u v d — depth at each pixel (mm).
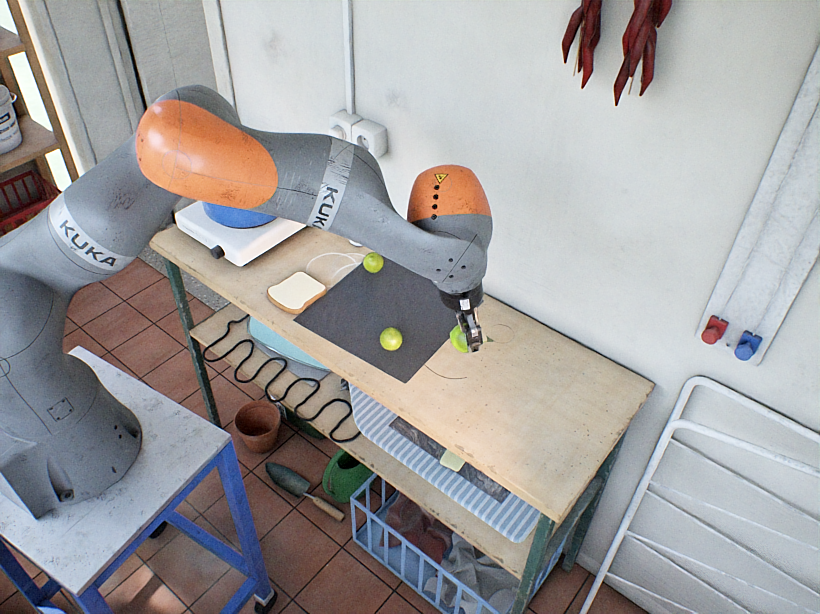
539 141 1283
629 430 1533
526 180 1352
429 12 1291
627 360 1427
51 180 3074
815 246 1038
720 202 1114
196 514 2050
